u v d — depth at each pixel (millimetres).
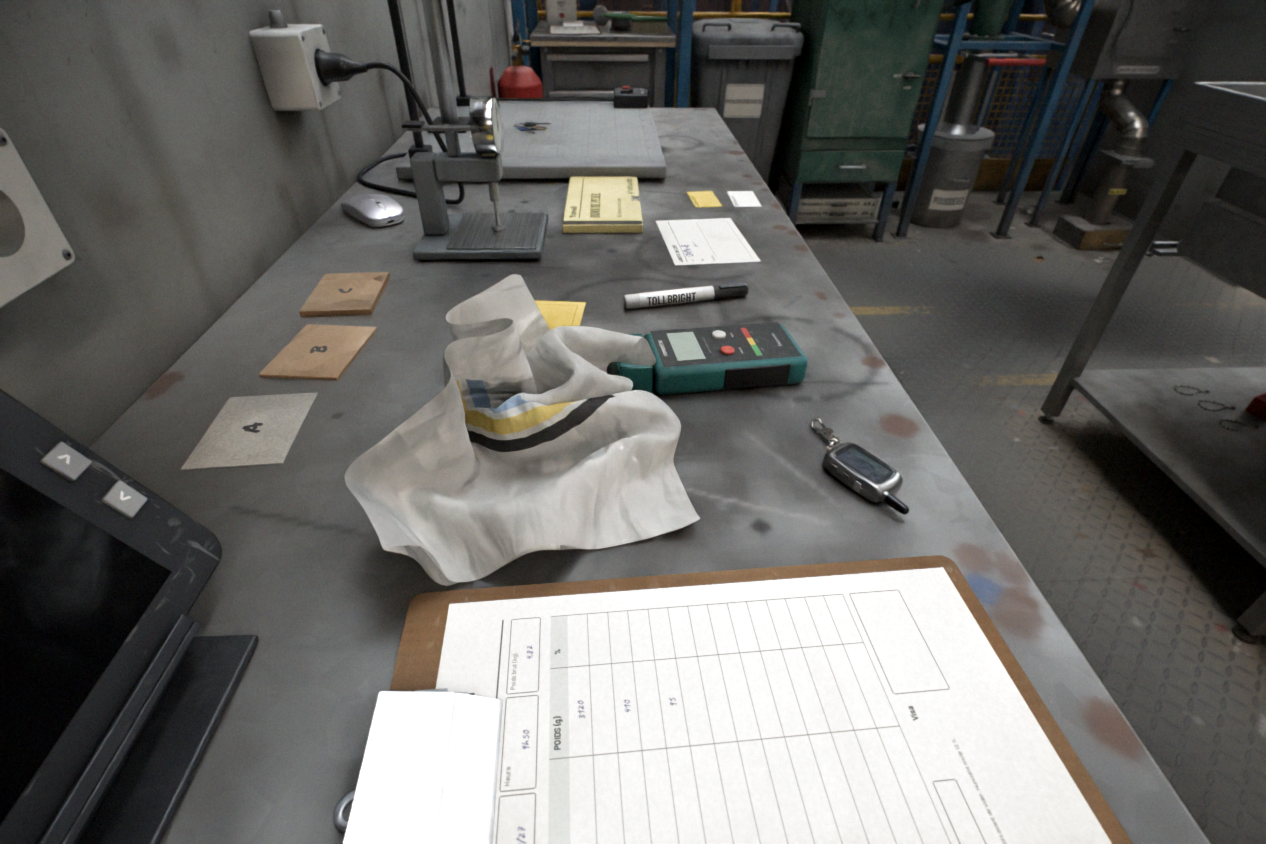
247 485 441
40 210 377
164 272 559
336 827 271
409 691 318
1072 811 277
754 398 530
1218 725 1225
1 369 407
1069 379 1881
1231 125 1356
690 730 304
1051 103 2863
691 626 350
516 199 927
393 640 345
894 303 2641
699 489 442
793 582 374
